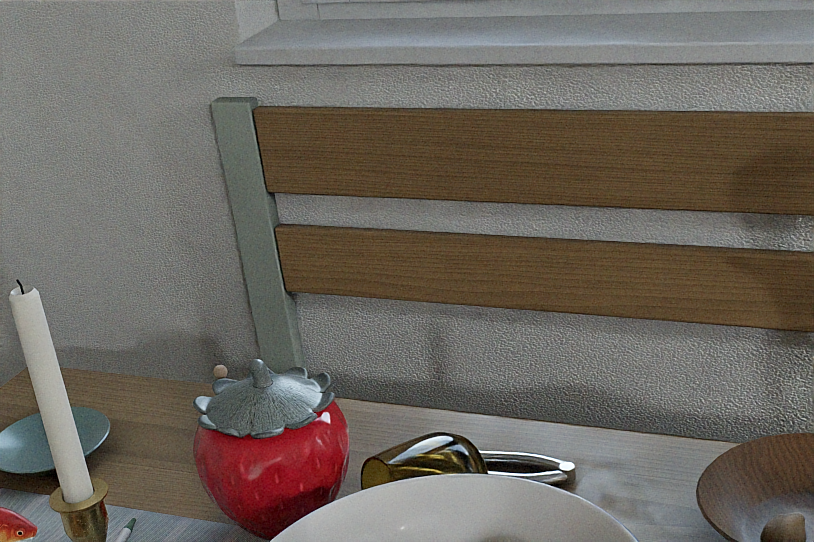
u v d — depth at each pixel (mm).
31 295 878
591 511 934
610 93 1564
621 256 1622
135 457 1258
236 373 1999
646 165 1557
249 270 1863
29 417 1318
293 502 1053
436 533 991
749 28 1490
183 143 1848
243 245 1848
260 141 1761
